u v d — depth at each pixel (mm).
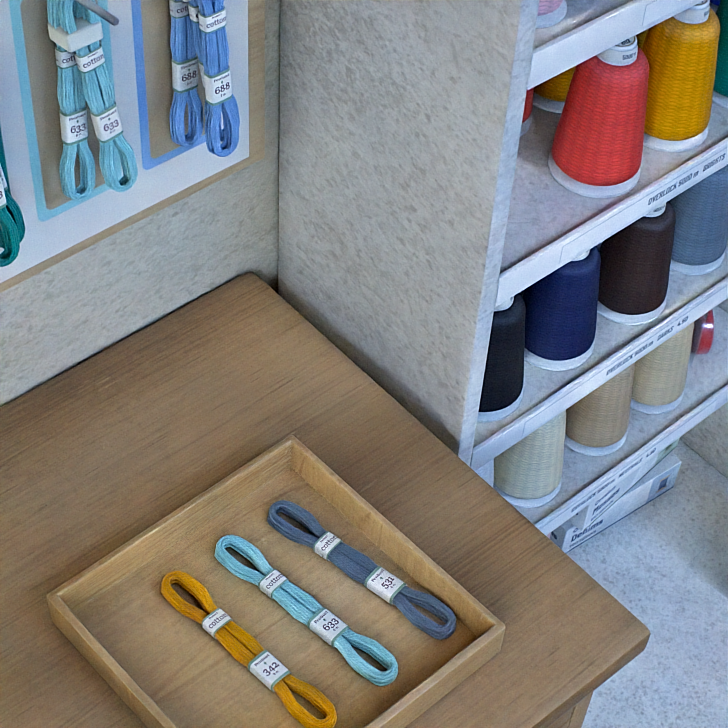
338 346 1167
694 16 1019
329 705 896
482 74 868
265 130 1079
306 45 1000
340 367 1096
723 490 1602
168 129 978
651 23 915
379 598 960
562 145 1040
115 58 907
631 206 1045
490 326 1014
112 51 902
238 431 1053
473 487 1028
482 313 995
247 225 1132
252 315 1127
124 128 950
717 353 1449
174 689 910
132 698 888
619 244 1173
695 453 1636
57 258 982
